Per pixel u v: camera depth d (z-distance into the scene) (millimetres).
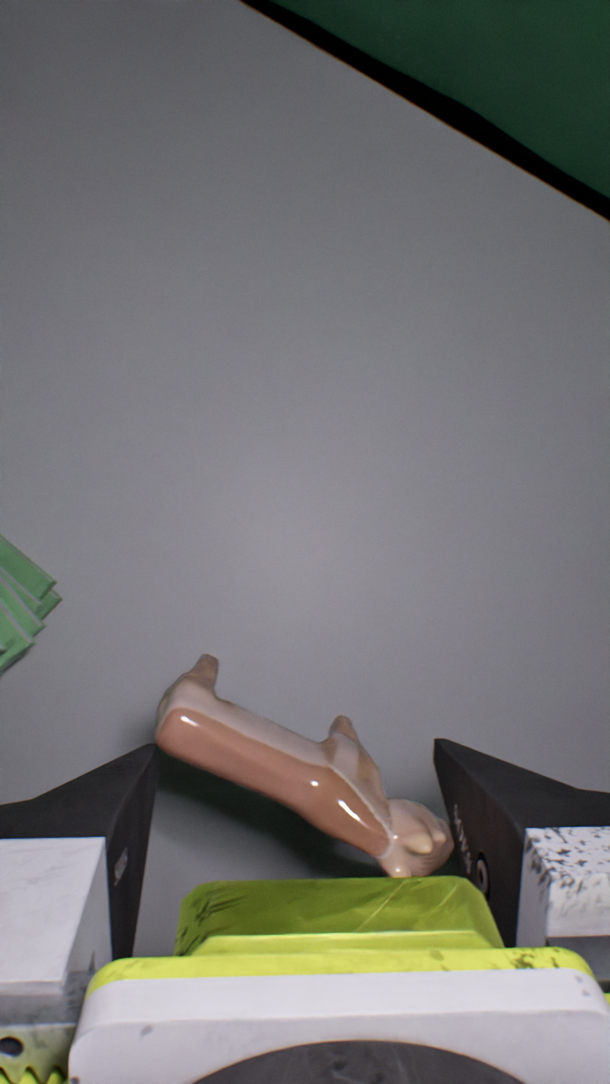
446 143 357
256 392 350
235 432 349
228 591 346
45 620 345
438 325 353
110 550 346
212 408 350
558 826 126
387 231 354
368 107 357
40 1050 89
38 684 343
